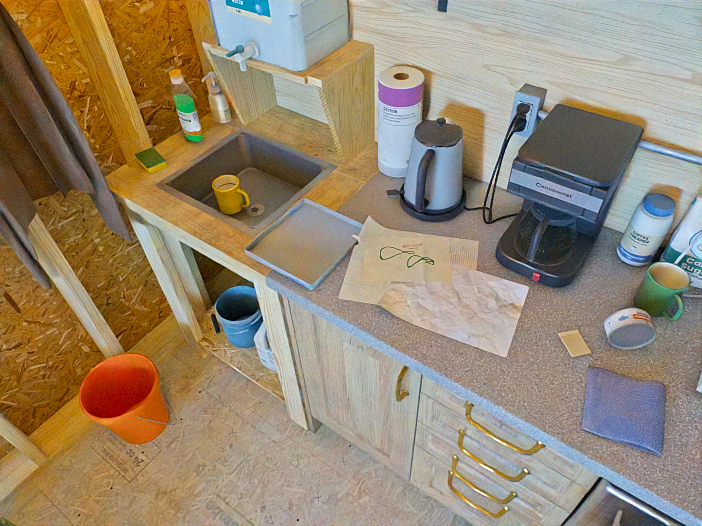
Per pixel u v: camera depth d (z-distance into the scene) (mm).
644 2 979
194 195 1611
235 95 1612
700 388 970
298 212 1389
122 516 1734
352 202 1416
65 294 1731
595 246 1271
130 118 1563
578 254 1192
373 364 1278
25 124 1228
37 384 1846
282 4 1190
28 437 1900
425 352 1075
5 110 1209
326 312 1164
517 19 1136
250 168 1757
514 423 987
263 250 1293
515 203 1392
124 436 1825
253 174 1736
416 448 1437
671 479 883
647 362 1042
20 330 1703
